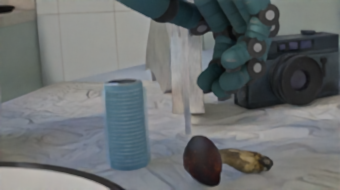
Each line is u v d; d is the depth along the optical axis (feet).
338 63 2.110
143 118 1.500
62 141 1.773
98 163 1.560
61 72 6.875
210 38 4.164
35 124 1.982
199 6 1.393
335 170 1.396
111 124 1.483
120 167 1.495
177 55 1.842
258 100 2.014
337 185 1.303
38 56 6.879
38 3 6.798
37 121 2.019
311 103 2.043
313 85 2.002
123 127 1.472
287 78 1.960
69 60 6.812
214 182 1.318
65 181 0.740
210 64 1.396
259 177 1.391
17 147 1.734
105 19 6.572
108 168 1.517
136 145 1.488
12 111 2.177
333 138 1.641
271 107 2.028
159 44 2.295
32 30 6.750
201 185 1.368
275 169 1.435
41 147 1.724
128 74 2.793
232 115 1.957
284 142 1.638
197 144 1.316
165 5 1.343
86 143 1.741
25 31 6.620
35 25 6.805
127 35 6.526
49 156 1.637
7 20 6.286
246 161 1.378
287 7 3.953
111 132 1.489
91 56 6.713
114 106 1.467
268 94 2.024
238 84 1.267
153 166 1.515
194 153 1.310
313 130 1.730
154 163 1.537
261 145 1.627
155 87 2.452
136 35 6.493
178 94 1.797
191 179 1.409
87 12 6.624
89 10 6.611
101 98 2.314
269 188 1.319
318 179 1.348
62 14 6.727
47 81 6.959
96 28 6.627
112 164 1.511
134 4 1.297
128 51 6.559
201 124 1.873
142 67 2.955
